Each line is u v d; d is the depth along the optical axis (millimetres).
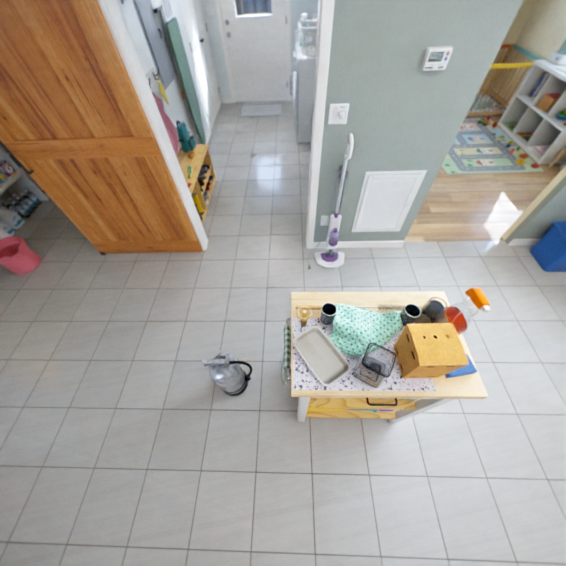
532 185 2993
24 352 2038
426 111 1562
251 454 1583
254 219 2847
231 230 2759
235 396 1782
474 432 1603
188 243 2475
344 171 1758
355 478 1494
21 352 2039
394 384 939
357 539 1347
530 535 1330
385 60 1369
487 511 1390
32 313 2248
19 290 2405
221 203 3037
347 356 1006
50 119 1603
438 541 1331
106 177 1925
